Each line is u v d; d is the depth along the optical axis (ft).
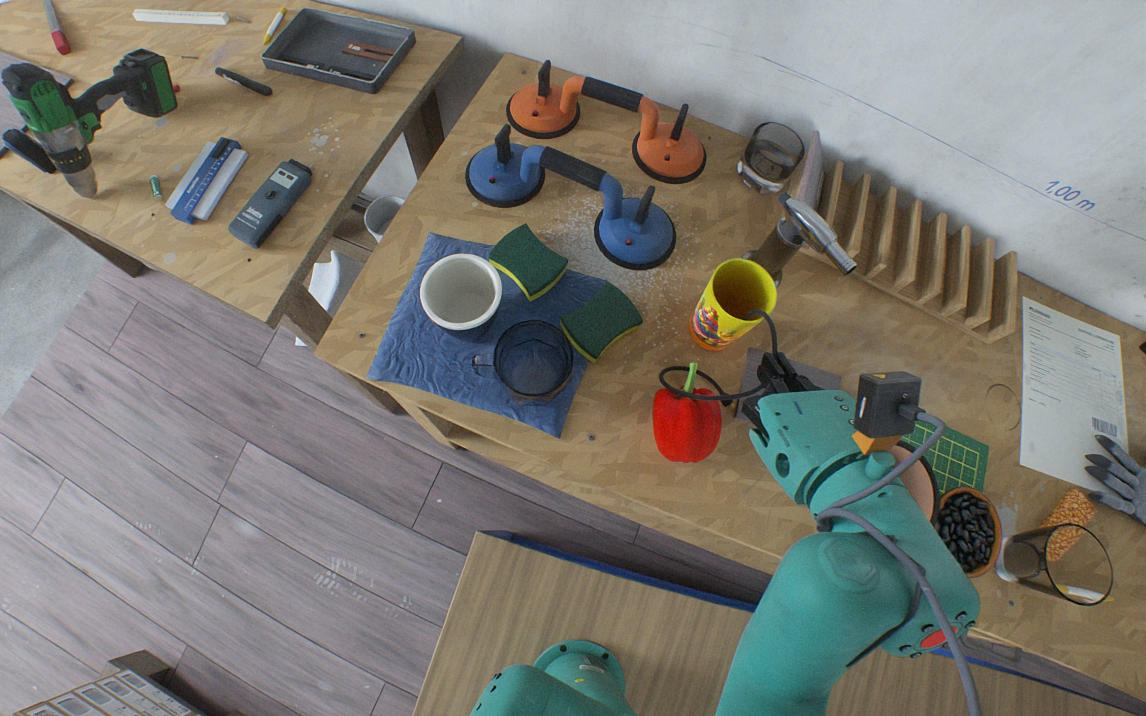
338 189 2.500
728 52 2.352
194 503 4.605
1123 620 1.994
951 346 2.420
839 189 2.647
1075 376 2.393
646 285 2.455
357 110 2.667
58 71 2.777
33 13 2.950
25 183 2.491
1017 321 2.487
